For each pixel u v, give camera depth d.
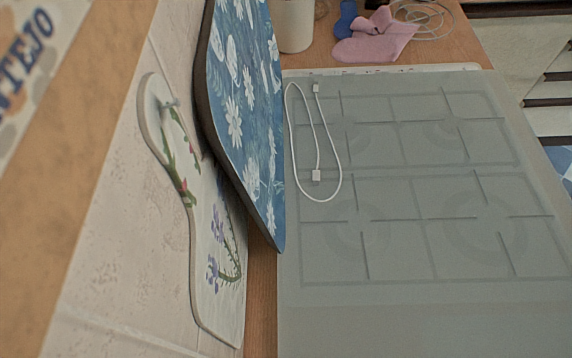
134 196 0.167
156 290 0.191
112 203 0.146
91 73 0.099
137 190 0.171
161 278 0.198
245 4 0.520
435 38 0.877
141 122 0.173
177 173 0.217
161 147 0.191
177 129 0.220
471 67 0.829
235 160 0.366
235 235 0.431
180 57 0.248
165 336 0.202
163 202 0.205
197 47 0.289
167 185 0.213
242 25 0.481
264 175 0.517
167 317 0.206
